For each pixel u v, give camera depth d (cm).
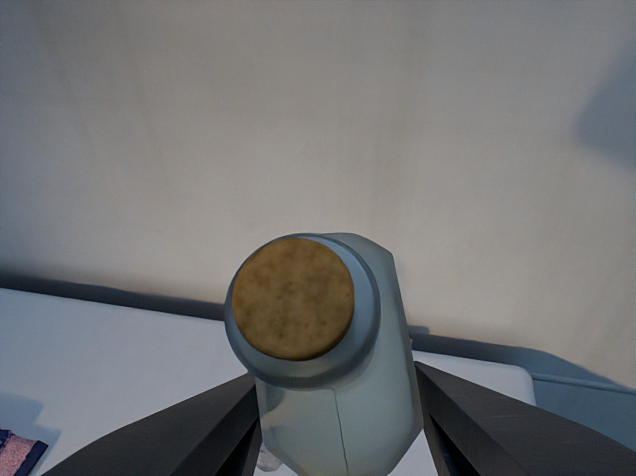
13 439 47.9
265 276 7.1
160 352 56.6
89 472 7.3
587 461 7.2
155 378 54.0
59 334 58.7
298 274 7.1
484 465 8.6
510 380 53.6
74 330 59.1
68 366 55.2
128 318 60.5
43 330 59.1
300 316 6.9
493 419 9.1
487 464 8.5
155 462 7.6
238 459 11.3
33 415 50.7
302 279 7.1
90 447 8.1
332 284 7.0
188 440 8.5
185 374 54.3
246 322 6.9
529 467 7.1
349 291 6.9
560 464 7.2
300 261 7.2
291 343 6.8
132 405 51.5
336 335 6.7
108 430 49.4
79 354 56.4
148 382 53.6
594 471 6.9
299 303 6.9
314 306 6.9
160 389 52.9
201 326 59.5
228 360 55.7
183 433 8.8
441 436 11.6
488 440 8.4
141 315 60.9
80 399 52.0
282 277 7.1
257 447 12.3
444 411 10.9
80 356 56.2
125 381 53.7
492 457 8.2
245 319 7.0
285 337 6.8
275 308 7.0
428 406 12.2
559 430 8.4
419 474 45.9
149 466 7.5
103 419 50.3
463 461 11.0
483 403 10.0
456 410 10.0
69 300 63.1
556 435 8.2
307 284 7.0
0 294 63.7
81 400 51.9
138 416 50.5
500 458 7.9
